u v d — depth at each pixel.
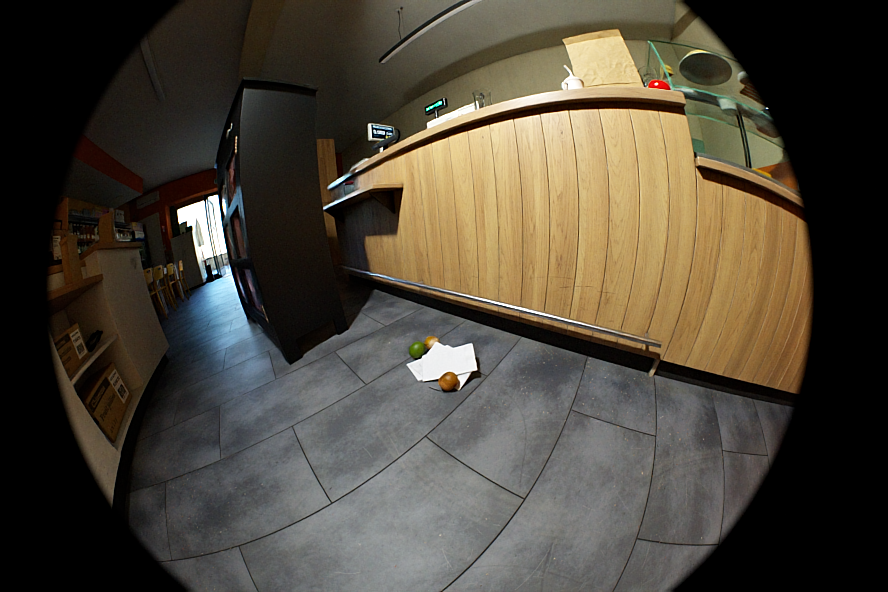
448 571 0.159
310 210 0.816
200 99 0.963
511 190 0.666
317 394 0.642
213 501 0.173
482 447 0.435
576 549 0.134
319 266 0.902
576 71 0.373
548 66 1.555
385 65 2.021
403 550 0.206
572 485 0.275
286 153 0.650
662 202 0.324
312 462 0.393
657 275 0.394
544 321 0.732
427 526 0.259
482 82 2.300
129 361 0.273
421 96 3.134
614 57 0.233
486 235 0.803
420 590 0.121
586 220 0.522
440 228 0.957
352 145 5.238
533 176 0.593
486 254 0.832
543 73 1.663
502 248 0.772
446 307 1.155
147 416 0.268
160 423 0.289
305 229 0.813
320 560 0.154
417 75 2.407
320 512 0.267
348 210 1.537
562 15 0.685
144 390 0.337
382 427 0.521
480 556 0.183
